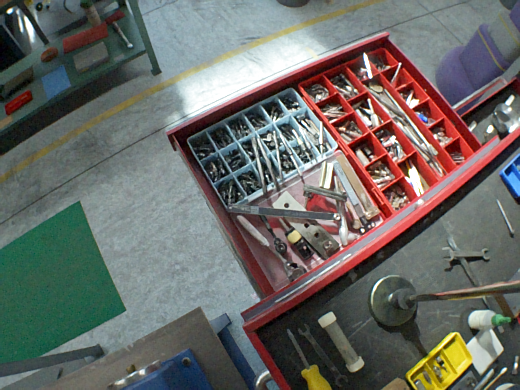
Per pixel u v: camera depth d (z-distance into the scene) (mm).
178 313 1381
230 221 616
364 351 413
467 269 441
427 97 671
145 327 1358
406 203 619
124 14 1697
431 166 636
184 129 621
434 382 391
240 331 1357
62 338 1322
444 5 2093
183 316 585
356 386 397
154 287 1418
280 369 408
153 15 1993
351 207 624
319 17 1976
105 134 1681
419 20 2008
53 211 1535
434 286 441
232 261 1460
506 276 442
